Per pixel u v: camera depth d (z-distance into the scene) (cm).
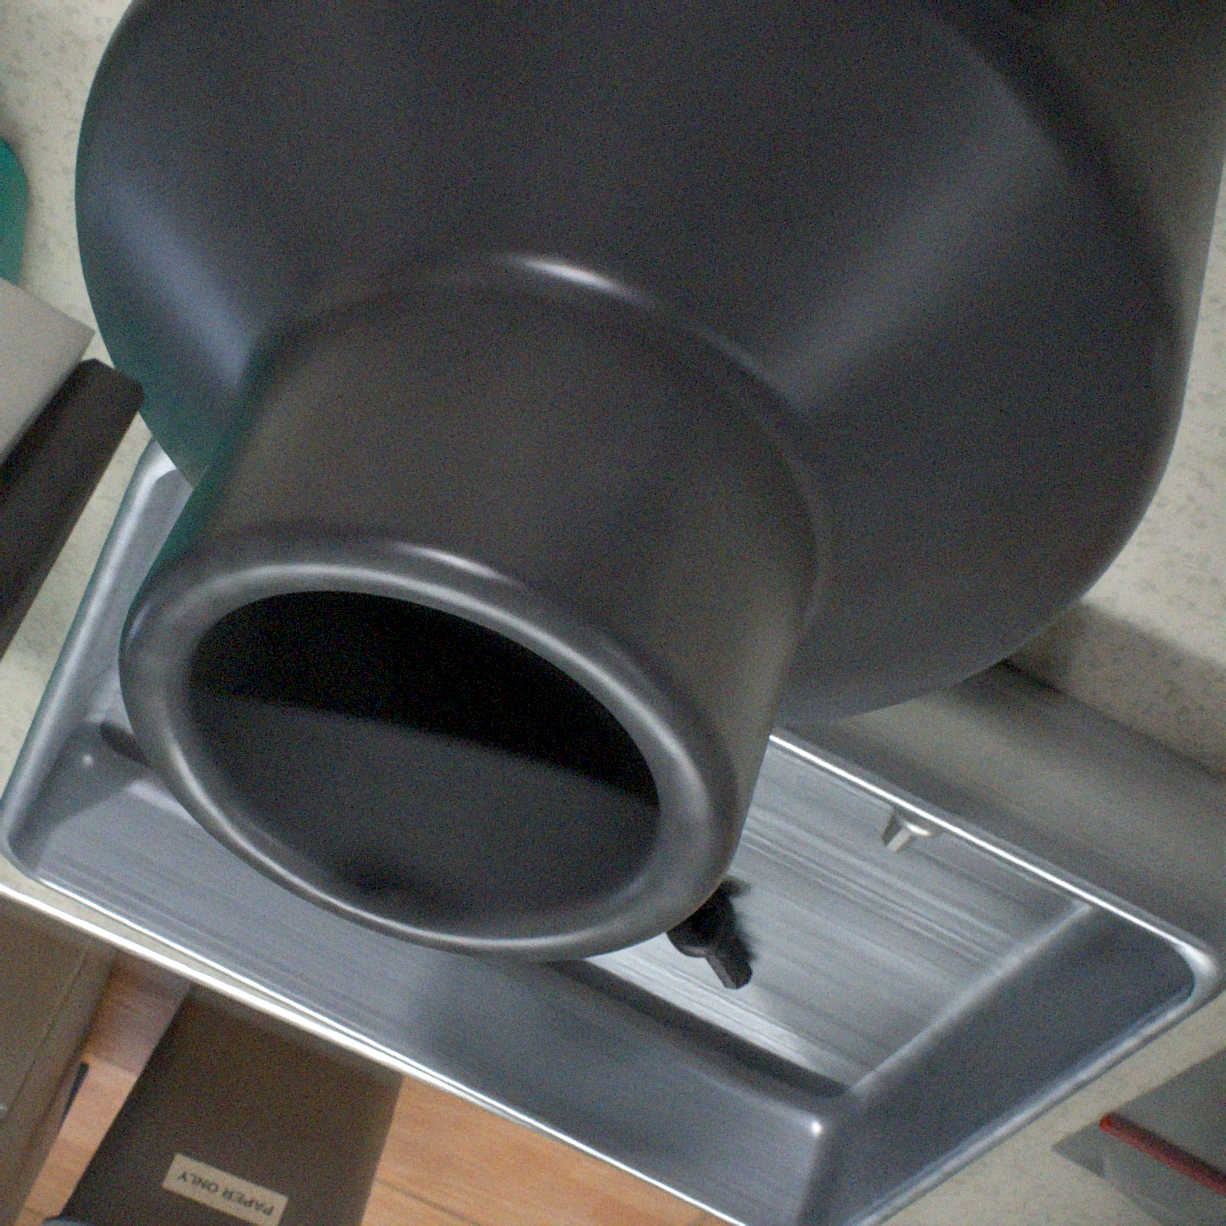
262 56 13.4
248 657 13.8
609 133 12.5
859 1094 27.5
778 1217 27.3
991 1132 24.1
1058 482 13.7
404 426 12.0
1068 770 21.4
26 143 21.6
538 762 14.4
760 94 12.3
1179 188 13.4
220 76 13.6
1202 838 21.5
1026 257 12.7
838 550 13.5
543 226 12.7
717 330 12.7
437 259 12.9
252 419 12.9
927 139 12.4
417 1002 27.4
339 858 13.9
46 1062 158.9
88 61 20.6
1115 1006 22.6
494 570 11.4
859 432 13.1
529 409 12.1
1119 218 12.8
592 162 12.6
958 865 24.0
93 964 162.4
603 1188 200.0
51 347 5.9
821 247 12.6
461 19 12.7
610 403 12.2
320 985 27.1
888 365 12.9
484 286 12.7
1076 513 14.0
